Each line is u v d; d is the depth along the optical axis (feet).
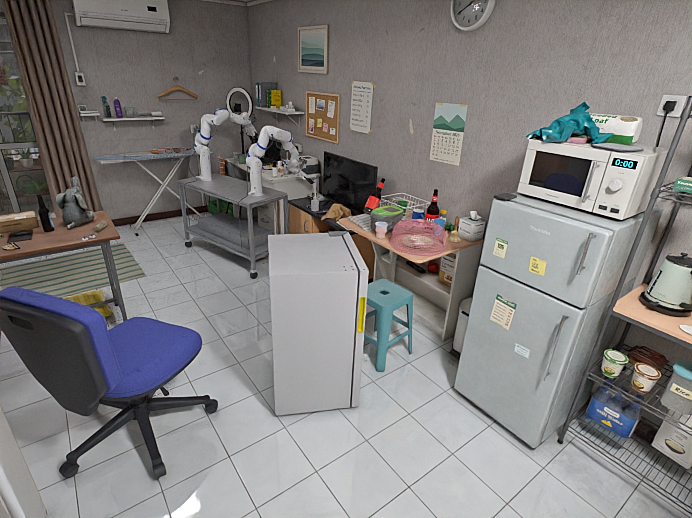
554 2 6.392
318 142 12.788
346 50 10.709
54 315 4.316
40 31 11.049
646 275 6.100
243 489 5.661
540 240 5.446
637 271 6.099
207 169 12.195
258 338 8.852
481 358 6.762
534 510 5.543
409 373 7.996
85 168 12.942
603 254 4.872
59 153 12.357
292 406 6.797
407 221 7.985
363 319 6.283
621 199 4.975
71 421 6.620
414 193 9.844
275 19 13.234
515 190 7.656
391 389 7.571
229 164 13.211
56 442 6.244
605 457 6.372
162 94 13.766
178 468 5.919
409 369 8.105
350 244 6.804
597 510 5.576
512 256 5.849
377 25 9.599
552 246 5.328
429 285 9.036
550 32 6.537
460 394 7.519
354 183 10.769
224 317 9.547
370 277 11.194
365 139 10.889
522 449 6.451
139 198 14.780
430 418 6.964
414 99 9.179
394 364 8.228
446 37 8.136
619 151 4.972
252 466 5.994
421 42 8.666
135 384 5.476
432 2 8.219
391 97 9.752
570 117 5.677
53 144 12.221
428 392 7.536
